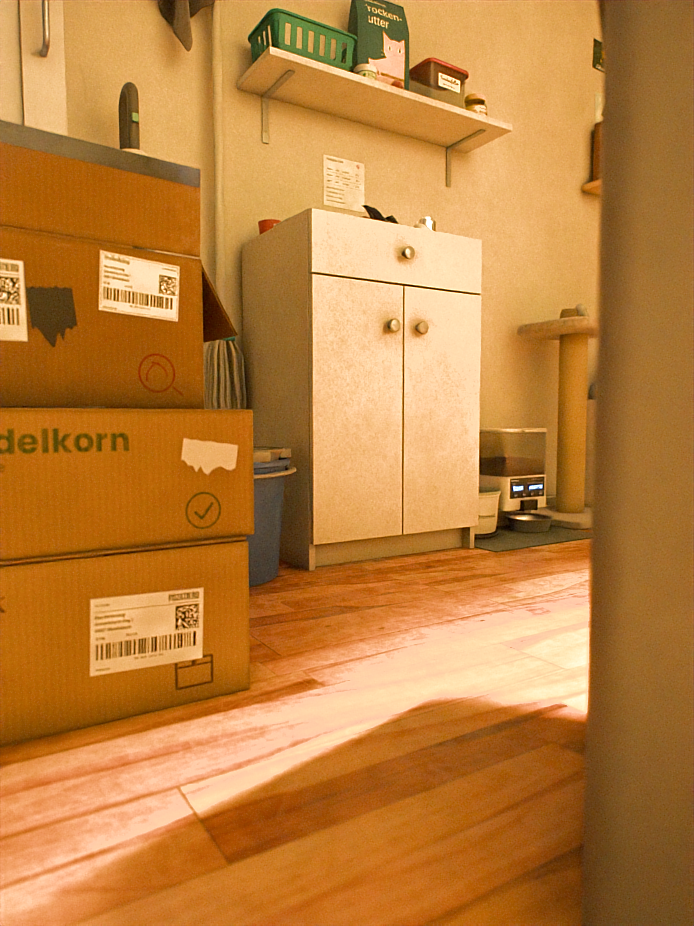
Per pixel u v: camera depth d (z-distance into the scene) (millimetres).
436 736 722
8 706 698
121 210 802
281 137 1809
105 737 720
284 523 1600
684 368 370
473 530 1762
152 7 1609
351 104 1818
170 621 784
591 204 2489
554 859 520
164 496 779
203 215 1708
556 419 2462
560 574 1467
